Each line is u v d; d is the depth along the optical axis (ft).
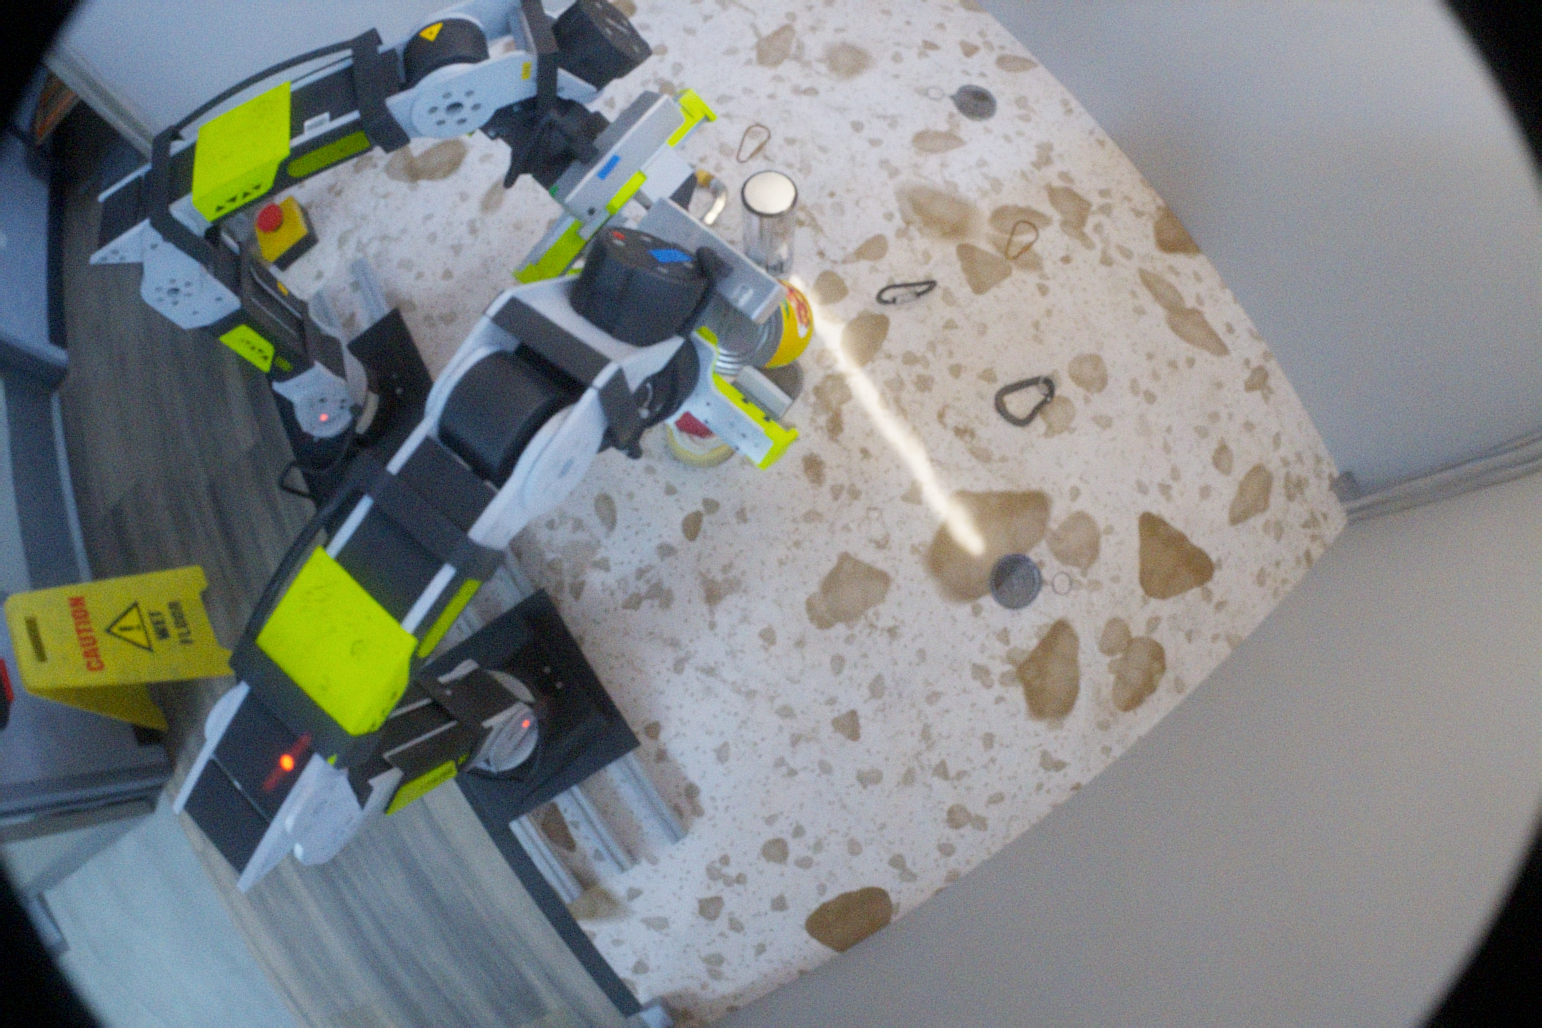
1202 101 2.246
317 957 4.479
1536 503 1.340
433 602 1.023
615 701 2.512
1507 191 1.179
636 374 1.177
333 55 2.411
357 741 0.971
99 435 5.197
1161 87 2.394
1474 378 1.665
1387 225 1.756
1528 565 1.207
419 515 1.036
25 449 4.576
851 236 2.783
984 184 2.826
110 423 5.214
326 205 2.847
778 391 1.646
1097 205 2.817
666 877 2.410
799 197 2.811
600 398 1.093
